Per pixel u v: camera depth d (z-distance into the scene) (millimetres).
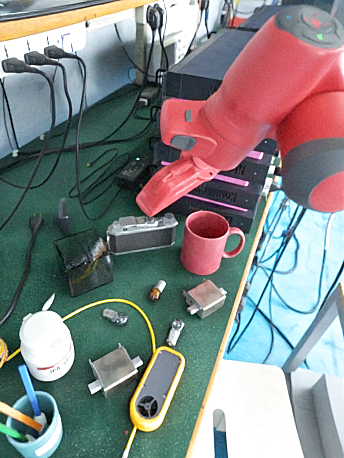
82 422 428
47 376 450
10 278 598
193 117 412
